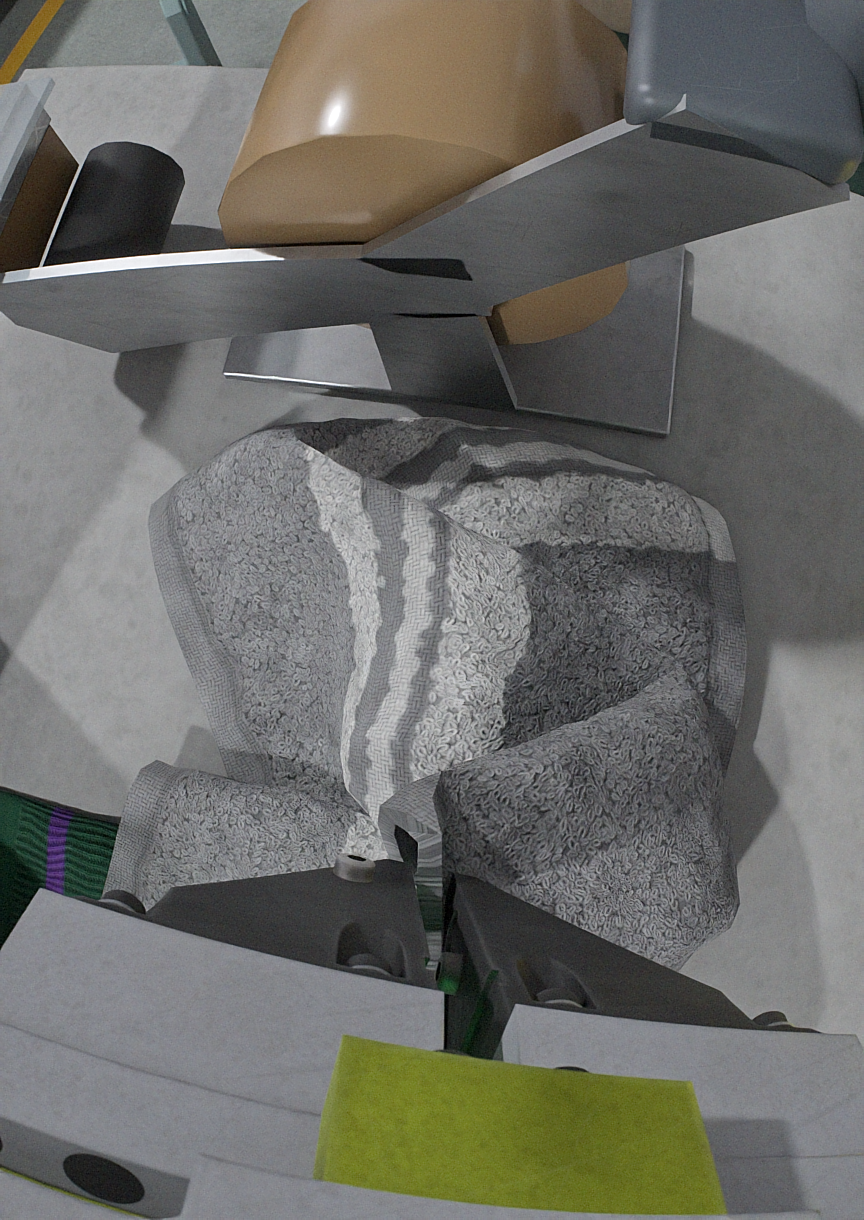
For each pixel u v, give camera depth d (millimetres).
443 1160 51
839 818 211
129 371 243
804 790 213
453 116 130
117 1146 55
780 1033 87
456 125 130
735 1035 86
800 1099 76
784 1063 82
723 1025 92
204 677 222
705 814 174
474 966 111
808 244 233
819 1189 63
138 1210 56
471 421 233
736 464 226
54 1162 55
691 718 182
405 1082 58
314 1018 77
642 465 228
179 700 229
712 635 210
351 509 192
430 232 148
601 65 145
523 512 207
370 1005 80
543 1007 90
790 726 216
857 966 205
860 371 227
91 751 229
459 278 164
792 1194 62
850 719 214
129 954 77
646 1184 52
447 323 185
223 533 212
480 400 226
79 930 78
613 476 209
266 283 177
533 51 136
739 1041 85
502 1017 89
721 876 173
